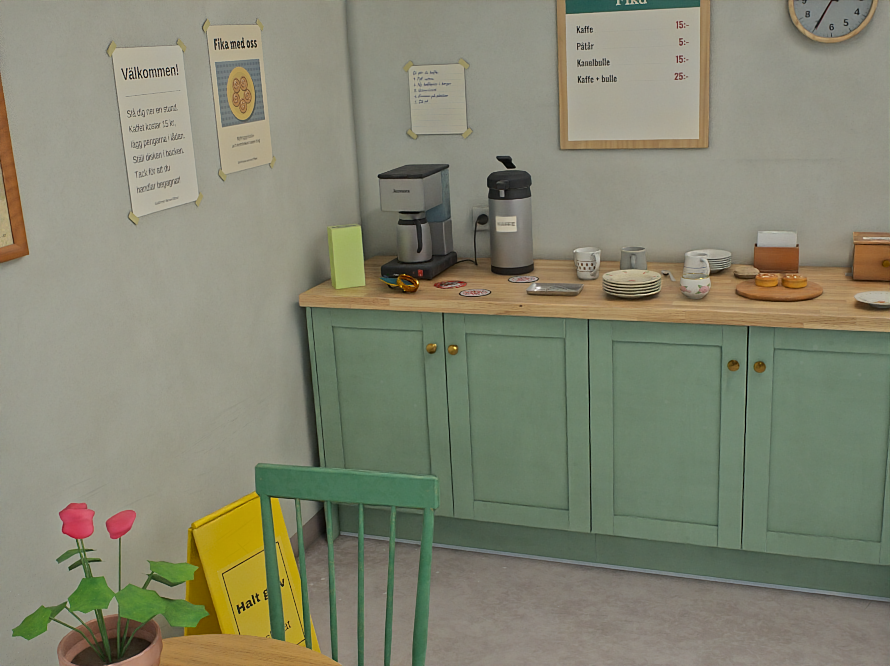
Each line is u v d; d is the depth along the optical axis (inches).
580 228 143.62
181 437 114.14
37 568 93.80
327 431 139.69
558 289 126.22
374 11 145.07
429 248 139.41
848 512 118.66
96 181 98.89
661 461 124.81
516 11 138.33
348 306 131.46
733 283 127.42
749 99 131.34
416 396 133.87
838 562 123.03
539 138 142.07
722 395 119.64
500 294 128.06
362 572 82.54
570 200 143.00
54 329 94.50
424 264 138.19
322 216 142.97
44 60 91.50
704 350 119.23
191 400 115.61
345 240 134.02
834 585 123.99
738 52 130.23
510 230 135.97
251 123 124.32
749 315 114.46
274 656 67.06
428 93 145.53
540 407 128.30
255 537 103.85
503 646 117.72
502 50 140.44
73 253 96.38
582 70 136.88
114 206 101.57
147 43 105.05
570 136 139.87
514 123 142.69
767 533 122.40
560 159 141.88
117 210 102.03
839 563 123.02
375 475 81.09
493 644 118.22
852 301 116.56
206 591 103.70
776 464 120.03
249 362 126.84
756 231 135.58
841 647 113.79
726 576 128.47
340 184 147.65
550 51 138.27
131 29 102.55
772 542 122.50
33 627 56.41
